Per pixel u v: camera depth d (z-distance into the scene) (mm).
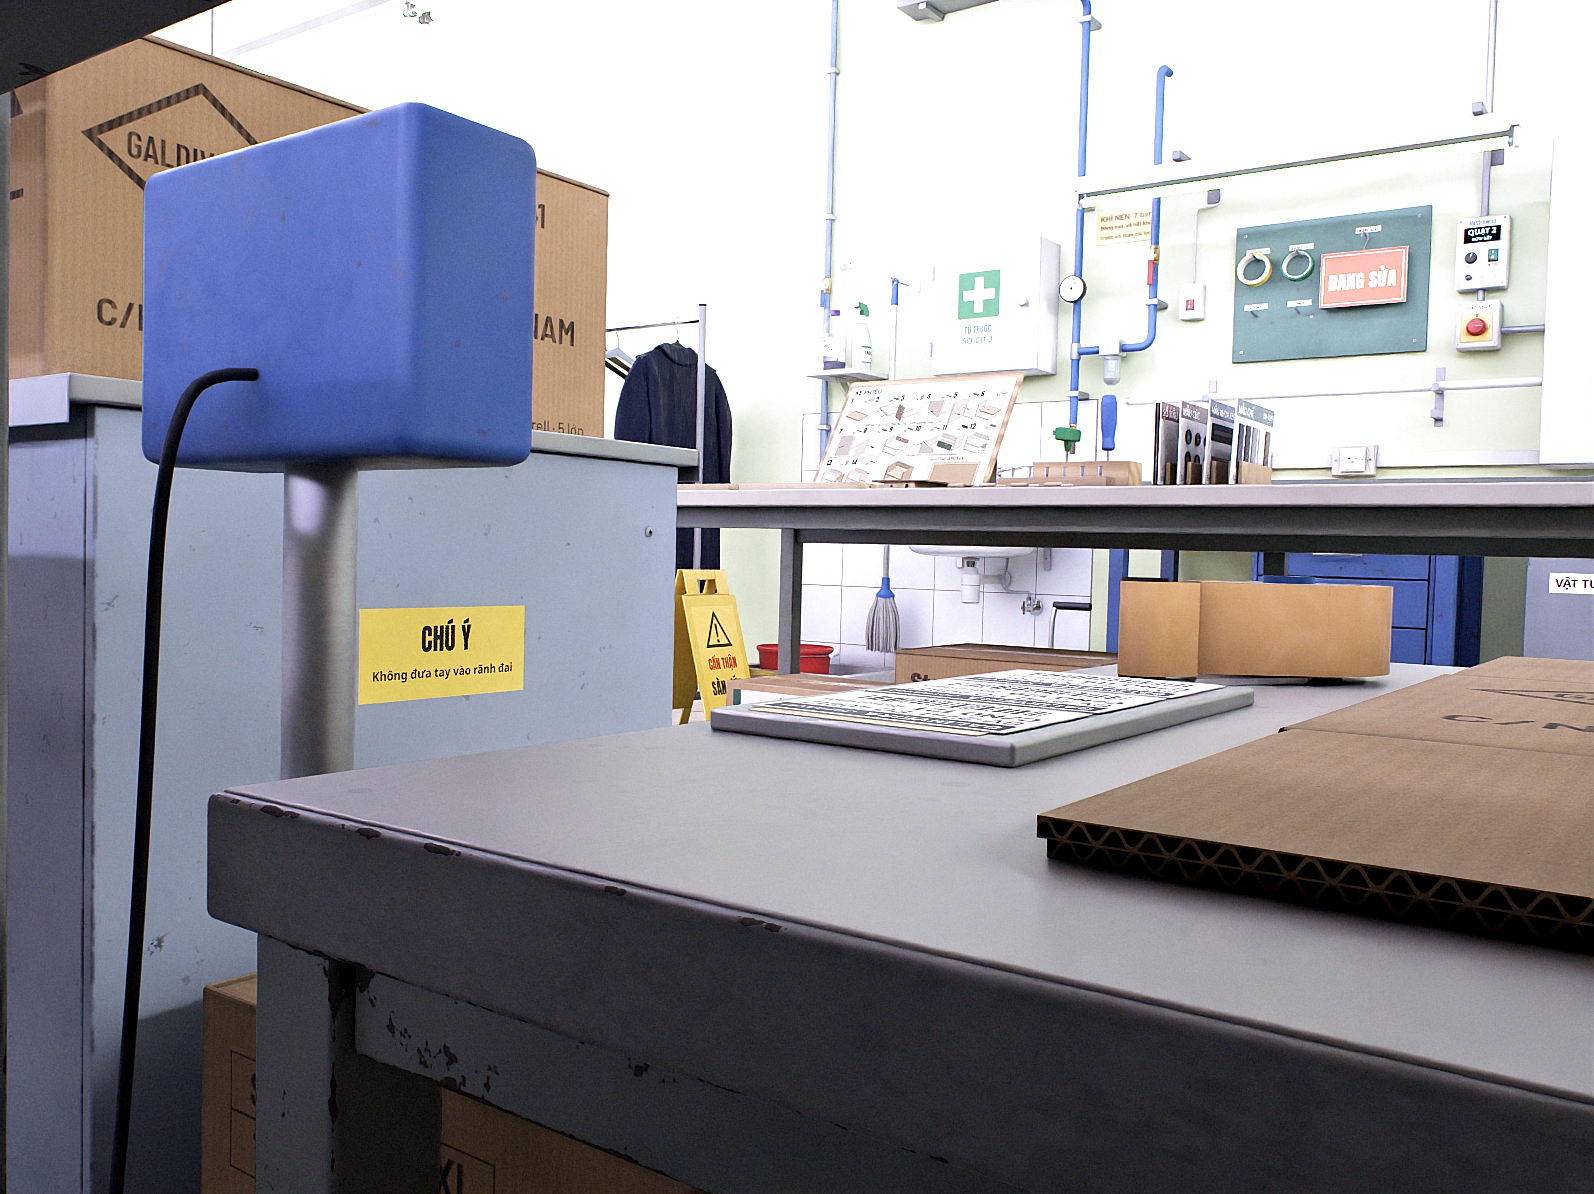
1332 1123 173
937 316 4549
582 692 1140
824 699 492
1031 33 4506
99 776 804
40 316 980
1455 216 3743
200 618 853
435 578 1006
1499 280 3636
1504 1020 185
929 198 4750
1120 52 4320
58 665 825
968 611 4680
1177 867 262
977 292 4456
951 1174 218
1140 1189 189
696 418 4926
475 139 564
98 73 1001
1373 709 493
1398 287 3780
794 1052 225
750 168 5227
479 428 573
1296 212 4000
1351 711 485
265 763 896
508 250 582
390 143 545
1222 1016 185
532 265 595
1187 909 240
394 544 974
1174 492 1946
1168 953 213
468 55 6202
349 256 562
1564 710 507
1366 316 3873
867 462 2882
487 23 6121
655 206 5525
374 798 324
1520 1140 160
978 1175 215
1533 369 3634
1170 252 4231
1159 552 4267
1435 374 3780
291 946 320
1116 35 4327
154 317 656
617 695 1176
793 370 5117
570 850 274
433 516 1002
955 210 4689
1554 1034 180
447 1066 293
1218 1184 182
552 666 1110
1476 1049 173
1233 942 220
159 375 654
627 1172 598
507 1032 281
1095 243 4381
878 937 219
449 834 286
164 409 652
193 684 851
